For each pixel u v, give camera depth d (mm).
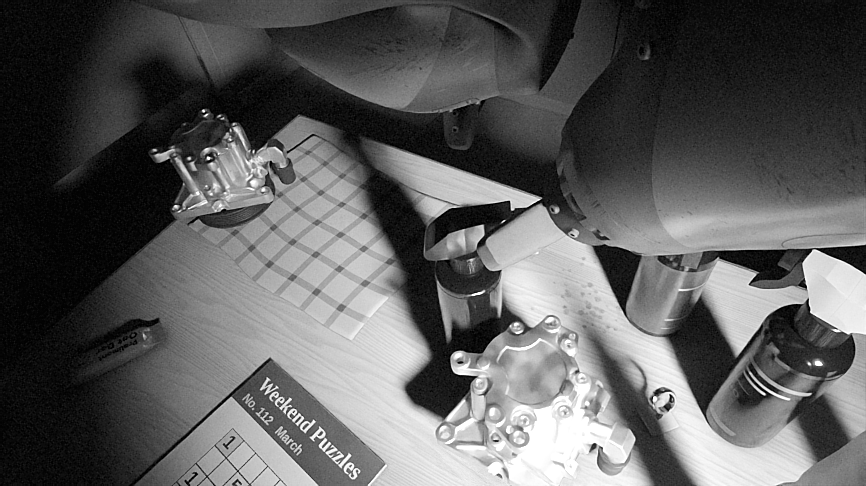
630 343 600
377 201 780
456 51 256
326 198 793
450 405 571
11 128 1550
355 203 781
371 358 615
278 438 558
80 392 618
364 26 240
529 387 447
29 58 1527
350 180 814
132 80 1805
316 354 625
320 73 276
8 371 645
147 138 1925
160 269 731
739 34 148
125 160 1883
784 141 146
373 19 239
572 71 1819
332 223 759
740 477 501
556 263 681
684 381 566
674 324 577
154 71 1861
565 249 694
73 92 1659
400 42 247
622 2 1583
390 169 824
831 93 132
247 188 724
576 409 475
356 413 574
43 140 1634
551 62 267
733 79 152
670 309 553
